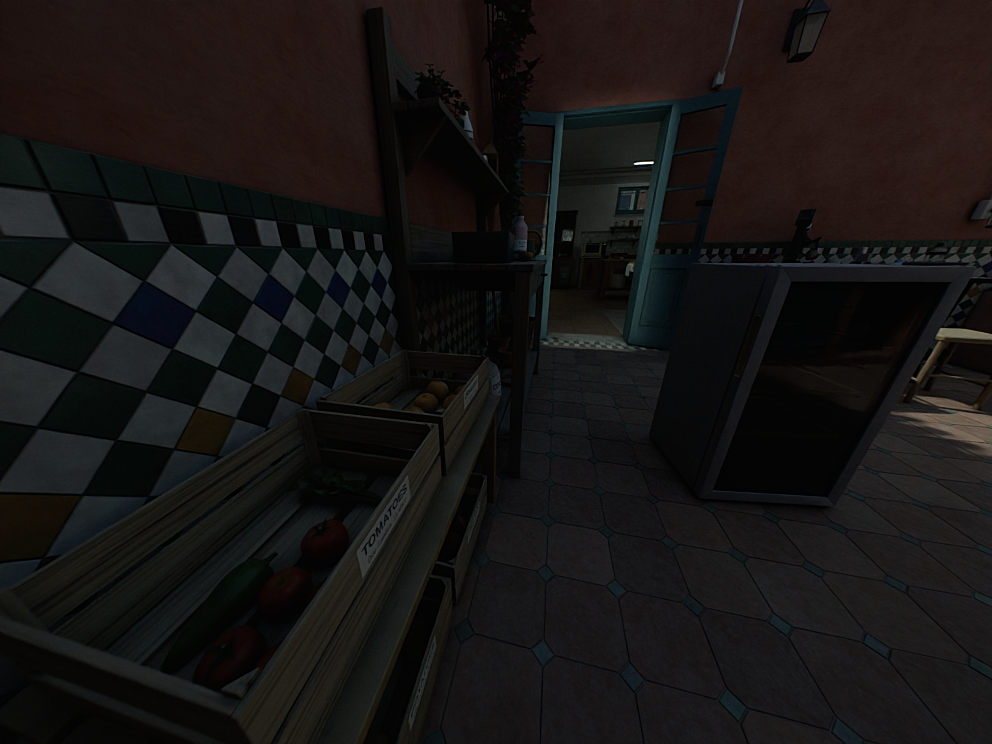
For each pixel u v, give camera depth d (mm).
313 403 741
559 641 733
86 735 295
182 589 418
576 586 856
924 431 1607
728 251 2735
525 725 602
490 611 795
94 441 384
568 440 1536
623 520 1069
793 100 2298
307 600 371
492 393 1345
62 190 343
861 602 815
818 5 1972
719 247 2741
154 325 432
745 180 2532
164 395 450
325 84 703
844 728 597
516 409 1149
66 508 366
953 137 2188
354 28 779
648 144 5980
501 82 1768
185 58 446
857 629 755
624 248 8415
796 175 2450
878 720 607
